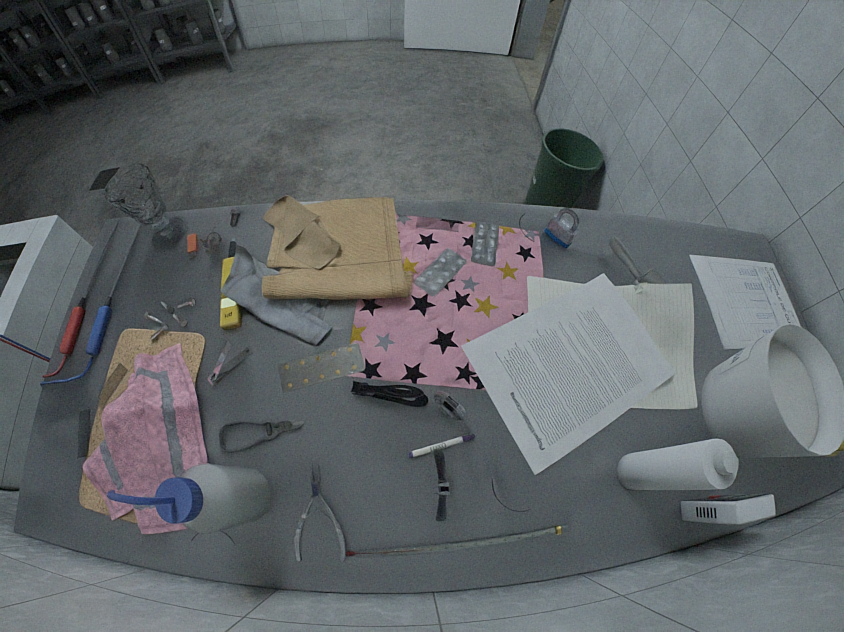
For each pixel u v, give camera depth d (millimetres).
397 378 481
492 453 448
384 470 431
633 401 485
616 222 635
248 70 2355
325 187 1804
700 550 373
